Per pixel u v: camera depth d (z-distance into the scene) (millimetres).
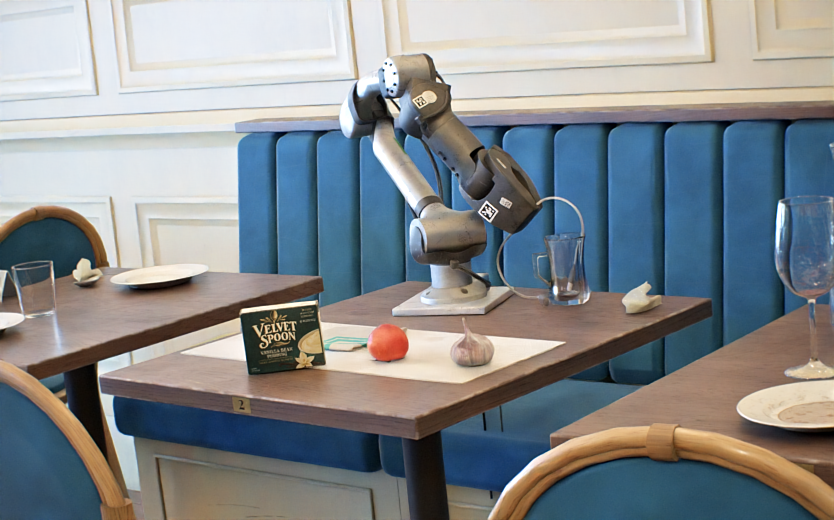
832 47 2868
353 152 3517
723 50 3016
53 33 4243
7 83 4397
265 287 2988
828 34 2872
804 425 1724
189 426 3323
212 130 3892
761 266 2906
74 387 2973
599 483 1398
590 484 1404
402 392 2120
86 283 3174
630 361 3096
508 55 3327
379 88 2754
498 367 2192
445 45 3428
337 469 3161
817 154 2822
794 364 2052
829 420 1774
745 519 1333
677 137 3002
